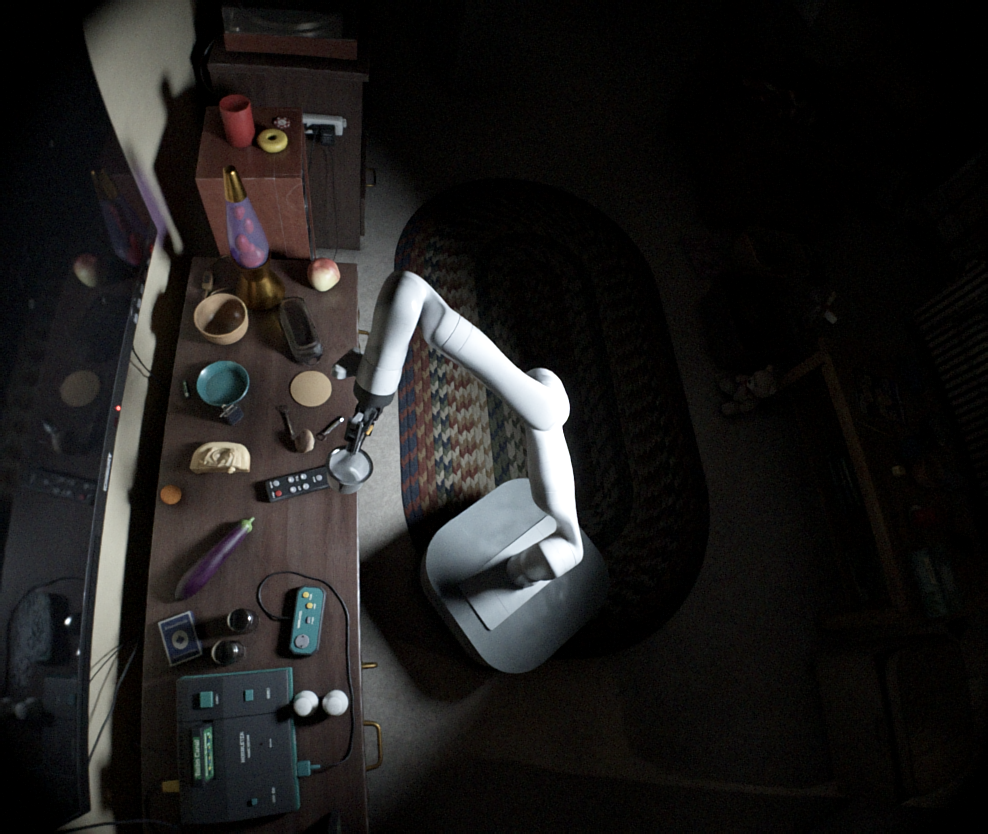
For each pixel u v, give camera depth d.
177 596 0.986
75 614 0.624
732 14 3.669
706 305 2.358
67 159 0.579
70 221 0.607
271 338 1.262
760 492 2.116
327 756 0.970
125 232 0.778
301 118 1.237
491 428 1.929
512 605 1.406
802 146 2.135
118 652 0.979
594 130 2.737
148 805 0.858
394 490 1.765
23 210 0.498
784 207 2.448
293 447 1.178
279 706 0.943
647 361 2.219
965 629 2.133
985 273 2.268
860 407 1.819
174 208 1.314
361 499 1.728
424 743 1.505
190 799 0.829
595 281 2.314
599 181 2.582
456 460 1.851
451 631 1.569
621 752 1.621
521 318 2.149
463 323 0.838
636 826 1.543
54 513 0.589
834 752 1.699
